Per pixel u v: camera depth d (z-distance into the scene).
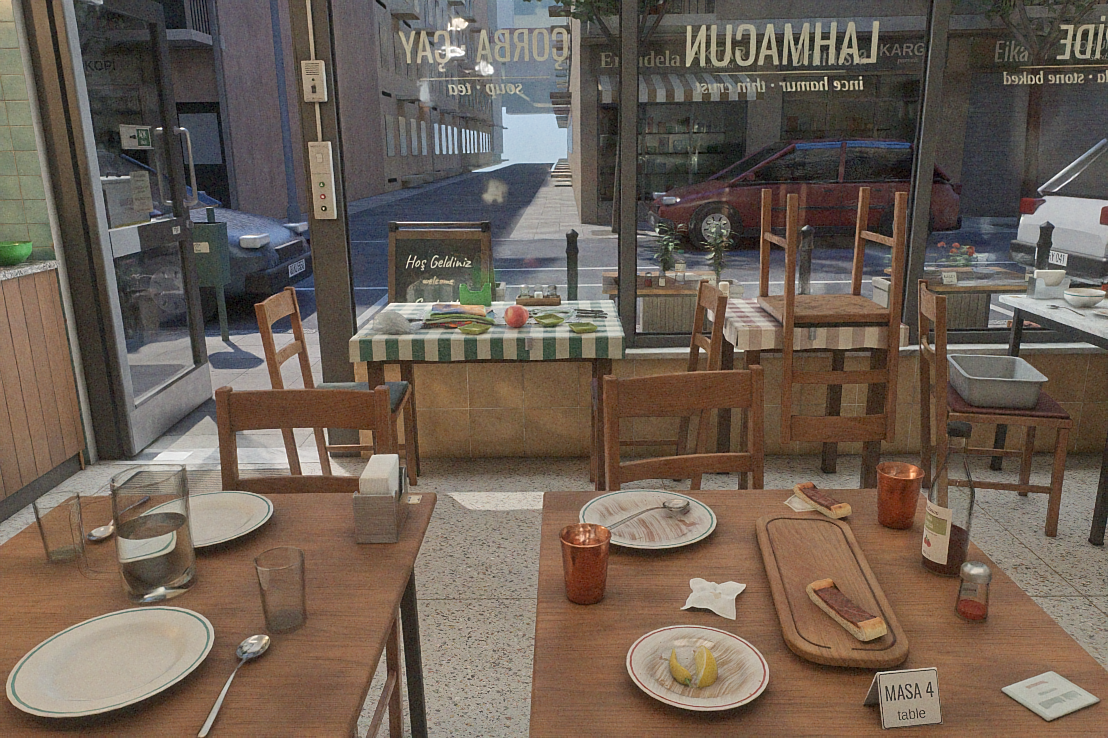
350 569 1.278
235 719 0.945
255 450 3.972
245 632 1.115
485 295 3.392
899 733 0.904
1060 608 2.525
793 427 2.919
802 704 0.953
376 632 1.110
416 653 1.578
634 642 1.077
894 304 2.839
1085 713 0.932
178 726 0.935
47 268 3.462
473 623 2.494
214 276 5.925
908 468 1.406
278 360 3.096
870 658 0.997
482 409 3.770
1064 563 2.792
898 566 1.260
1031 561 2.808
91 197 3.585
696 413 3.060
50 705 0.948
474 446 3.817
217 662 1.051
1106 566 2.769
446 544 2.997
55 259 3.586
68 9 3.424
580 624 1.120
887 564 1.266
